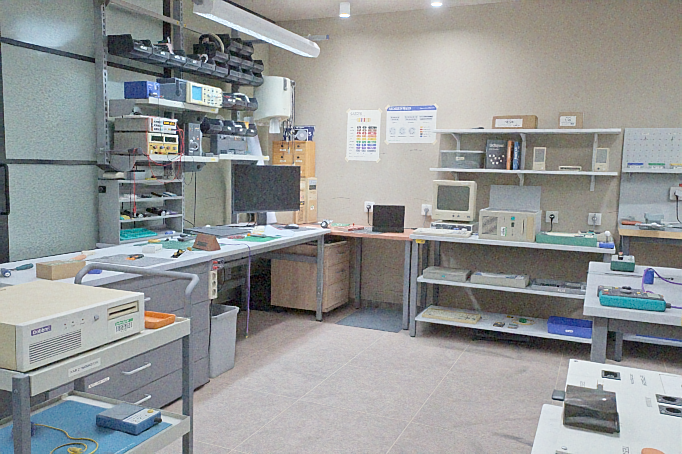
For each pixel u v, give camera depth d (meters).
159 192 3.879
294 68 5.171
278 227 4.479
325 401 3.033
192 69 3.864
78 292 1.567
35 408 1.773
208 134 4.529
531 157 4.445
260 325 4.421
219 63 4.186
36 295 1.523
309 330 4.319
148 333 1.535
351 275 5.123
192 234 3.928
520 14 4.391
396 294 4.972
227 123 4.304
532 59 4.384
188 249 3.118
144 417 1.657
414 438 2.647
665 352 4.028
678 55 4.017
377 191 4.960
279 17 5.054
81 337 1.390
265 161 5.322
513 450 2.563
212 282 3.187
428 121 4.734
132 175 3.519
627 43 4.130
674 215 4.085
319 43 5.056
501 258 4.598
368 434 2.674
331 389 3.196
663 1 4.026
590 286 2.125
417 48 4.720
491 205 4.547
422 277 4.202
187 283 2.979
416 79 4.745
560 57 4.307
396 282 4.962
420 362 3.674
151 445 1.573
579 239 3.723
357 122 4.977
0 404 2.376
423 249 4.759
